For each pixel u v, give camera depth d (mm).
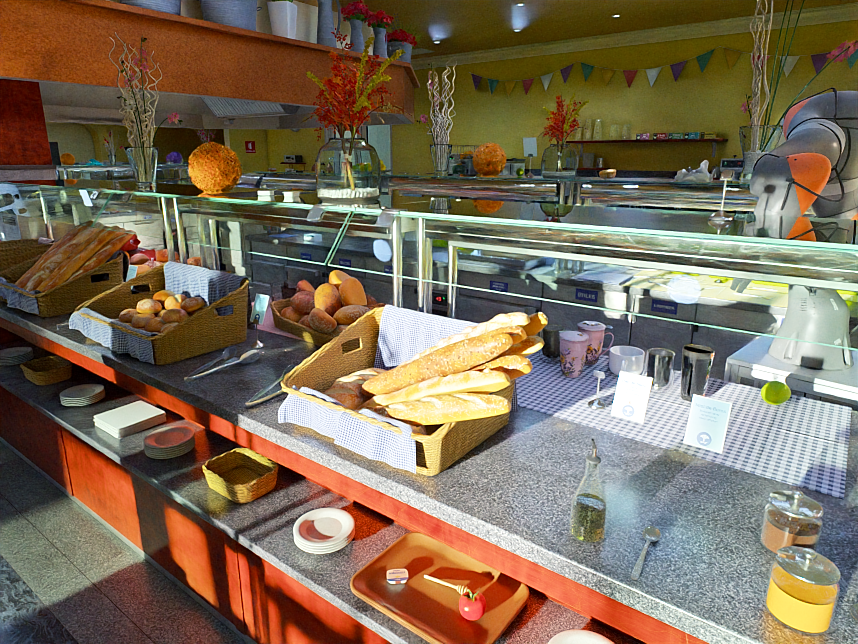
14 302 2490
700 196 2716
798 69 5546
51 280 2602
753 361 1870
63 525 2460
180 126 7047
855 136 1595
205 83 3396
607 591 948
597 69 6689
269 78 3741
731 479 1228
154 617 1969
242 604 1821
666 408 1574
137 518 2208
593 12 5494
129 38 3020
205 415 1706
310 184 4333
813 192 1391
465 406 1161
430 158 8391
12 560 2246
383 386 1411
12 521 2487
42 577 2156
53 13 2732
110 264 2604
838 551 1004
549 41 6864
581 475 1243
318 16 4084
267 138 10498
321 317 1997
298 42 3805
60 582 2131
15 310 2571
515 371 1202
